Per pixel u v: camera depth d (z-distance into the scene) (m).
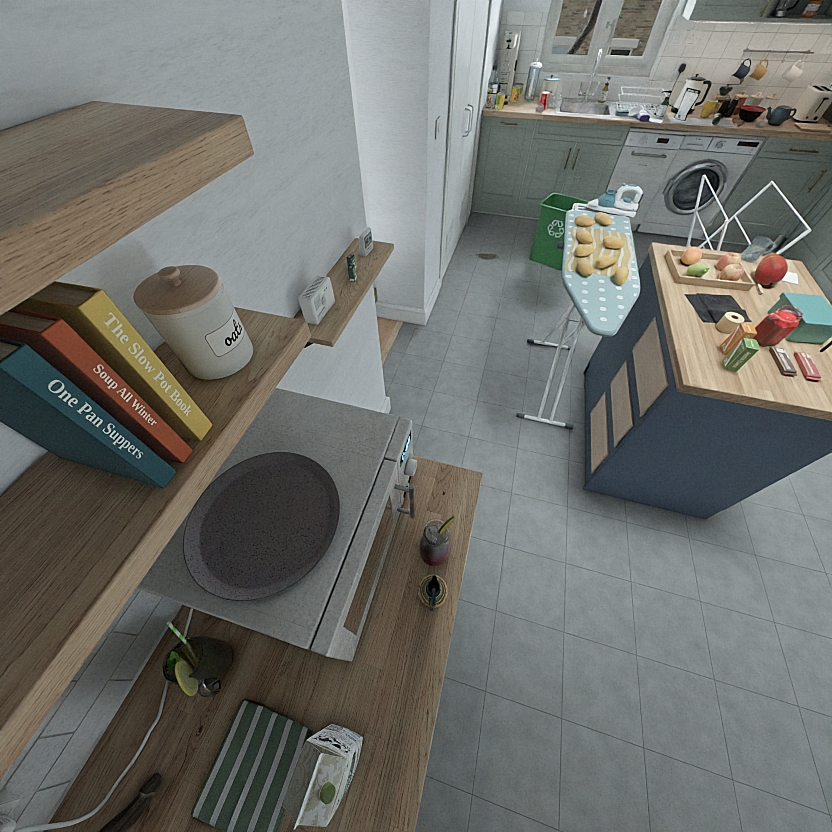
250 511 0.651
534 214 3.843
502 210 3.900
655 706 1.401
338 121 1.009
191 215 0.626
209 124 0.395
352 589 0.589
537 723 1.370
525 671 1.467
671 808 1.237
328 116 0.957
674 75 3.137
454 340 2.694
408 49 1.604
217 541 0.618
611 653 1.504
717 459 1.486
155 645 0.759
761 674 1.462
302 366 1.116
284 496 0.669
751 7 2.589
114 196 0.307
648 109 3.199
